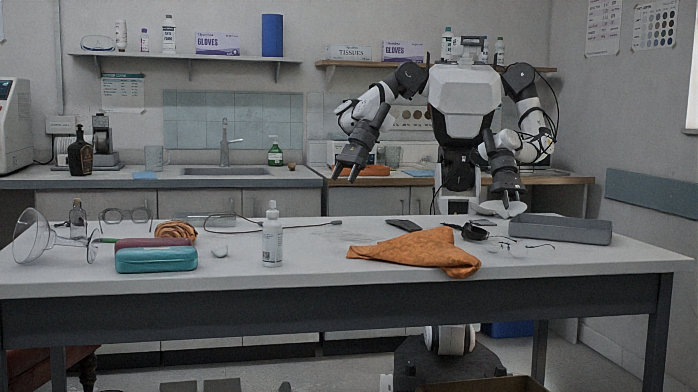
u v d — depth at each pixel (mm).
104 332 1353
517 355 3372
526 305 1553
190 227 1608
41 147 3396
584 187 3429
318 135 3688
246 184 3000
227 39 3411
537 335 2216
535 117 2491
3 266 1386
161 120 3504
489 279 1483
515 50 3874
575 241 1741
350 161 2180
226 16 3498
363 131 2204
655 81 3002
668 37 2913
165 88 3485
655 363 1647
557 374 3145
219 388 1812
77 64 3376
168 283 1329
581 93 3586
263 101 3596
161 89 3481
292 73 3616
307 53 3617
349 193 3142
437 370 2732
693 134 2774
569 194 3570
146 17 3414
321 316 1448
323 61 3408
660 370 1653
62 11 3325
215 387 1818
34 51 3324
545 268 1508
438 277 1454
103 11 3366
